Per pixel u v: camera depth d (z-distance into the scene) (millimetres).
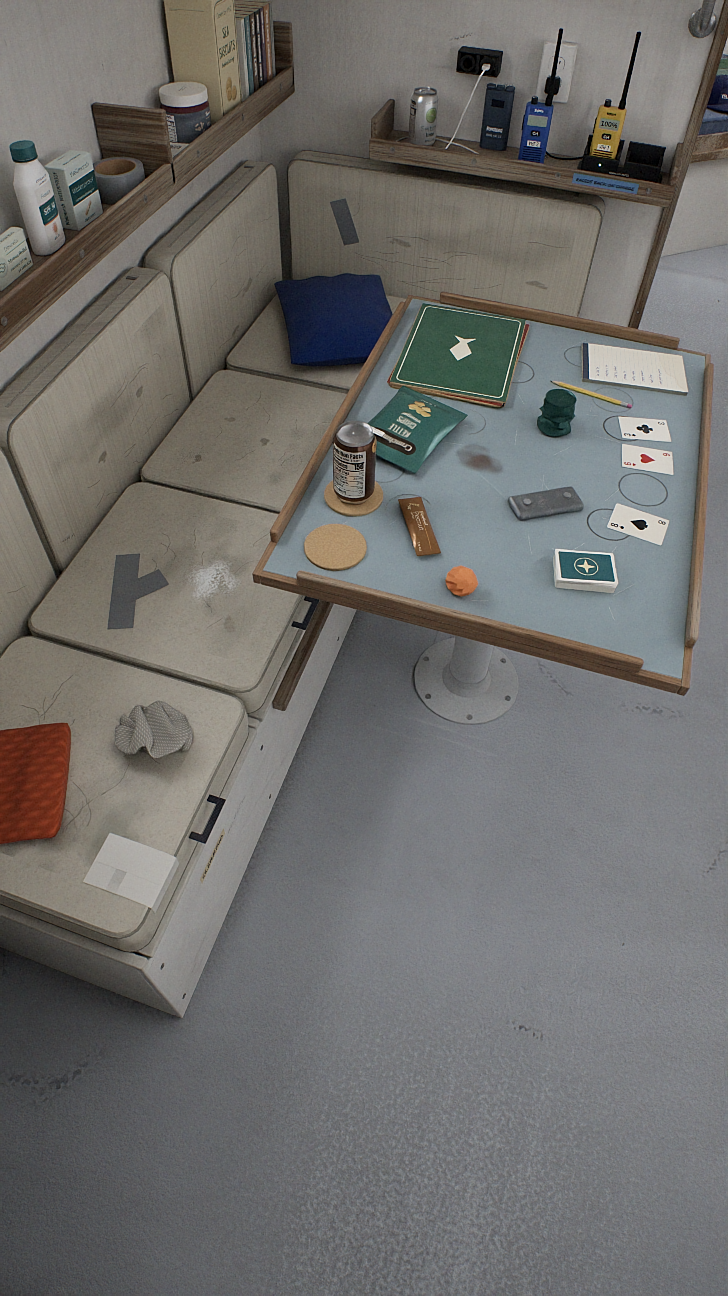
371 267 2133
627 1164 1300
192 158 1472
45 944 1273
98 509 1607
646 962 1510
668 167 1790
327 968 1497
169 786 1234
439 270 2079
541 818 1695
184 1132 1321
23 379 1361
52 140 1296
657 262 1959
